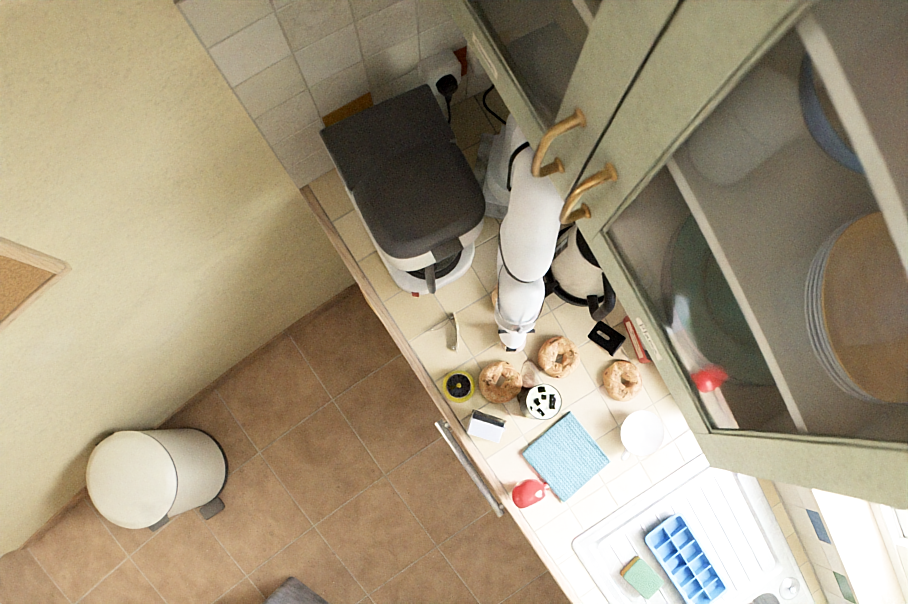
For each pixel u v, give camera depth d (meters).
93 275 0.722
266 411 1.772
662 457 1.339
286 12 0.504
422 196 0.763
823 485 0.555
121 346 0.999
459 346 1.131
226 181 0.767
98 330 0.876
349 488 1.936
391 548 2.039
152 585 1.770
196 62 0.493
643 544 1.384
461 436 1.180
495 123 1.024
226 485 1.785
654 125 0.404
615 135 0.460
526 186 0.668
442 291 1.089
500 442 1.211
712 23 0.282
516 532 2.179
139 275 0.827
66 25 0.325
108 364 1.021
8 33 0.285
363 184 0.730
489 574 2.186
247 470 1.798
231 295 1.179
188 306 1.072
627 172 0.488
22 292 0.602
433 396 1.140
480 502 2.105
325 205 0.967
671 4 0.294
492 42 0.525
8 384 0.773
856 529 1.342
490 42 0.528
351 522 1.967
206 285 1.048
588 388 1.241
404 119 0.721
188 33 0.444
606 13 0.347
